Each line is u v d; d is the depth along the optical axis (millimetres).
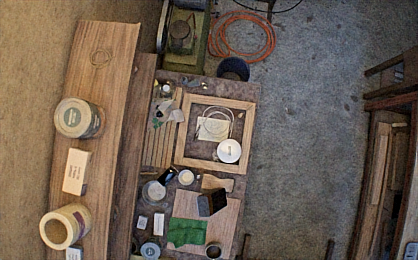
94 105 791
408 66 1774
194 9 2013
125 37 873
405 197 1668
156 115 1662
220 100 1662
